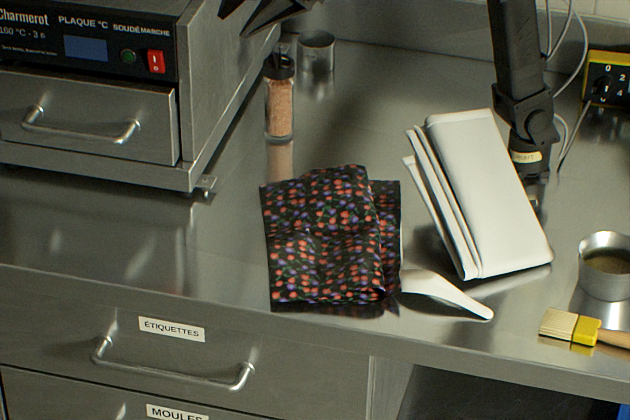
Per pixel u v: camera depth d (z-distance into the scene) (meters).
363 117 2.113
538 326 1.774
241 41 2.046
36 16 1.849
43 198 1.973
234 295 1.820
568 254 1.878
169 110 1.868
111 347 1.942
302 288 1.808
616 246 1.840
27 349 1.992
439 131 1.874
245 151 2.051
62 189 1.988
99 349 1.919
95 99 1.889
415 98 2.151
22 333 1.973
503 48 1.841
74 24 1.841
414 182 1.879
